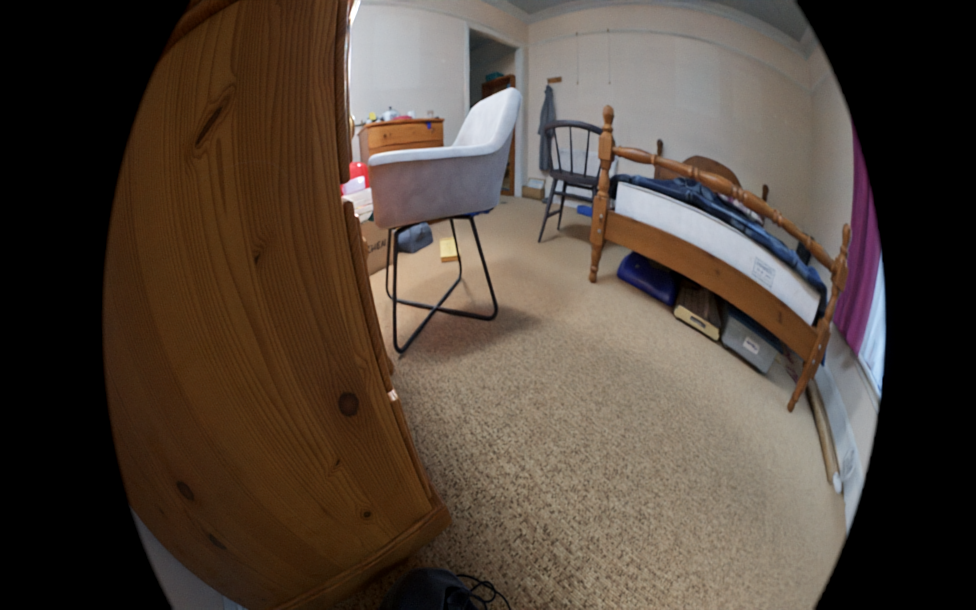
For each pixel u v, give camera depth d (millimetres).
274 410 146
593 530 415
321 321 168
